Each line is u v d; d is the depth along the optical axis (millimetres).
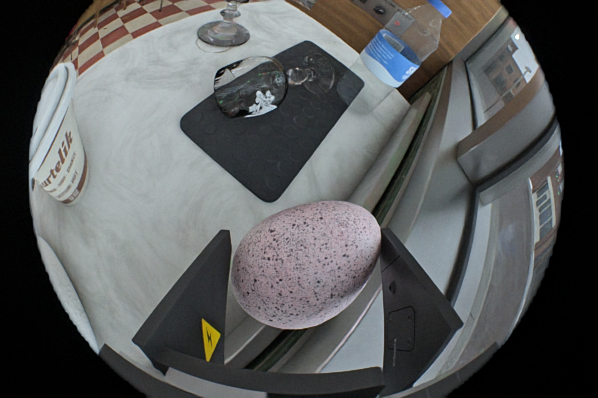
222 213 197
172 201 182
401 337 61
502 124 157
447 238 161
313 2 756
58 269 67
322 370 85
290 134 255
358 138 303
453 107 294
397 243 88
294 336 122
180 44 254
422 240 147
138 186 173
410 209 168
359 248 86
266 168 227
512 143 153
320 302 82
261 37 320
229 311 163
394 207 196
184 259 167
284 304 82
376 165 268
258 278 86
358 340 100
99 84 182
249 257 93
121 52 210
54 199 113
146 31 1352
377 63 246
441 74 499
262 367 105
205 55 262
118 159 171
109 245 139
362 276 87
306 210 99
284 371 99
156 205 175
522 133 135
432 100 366
